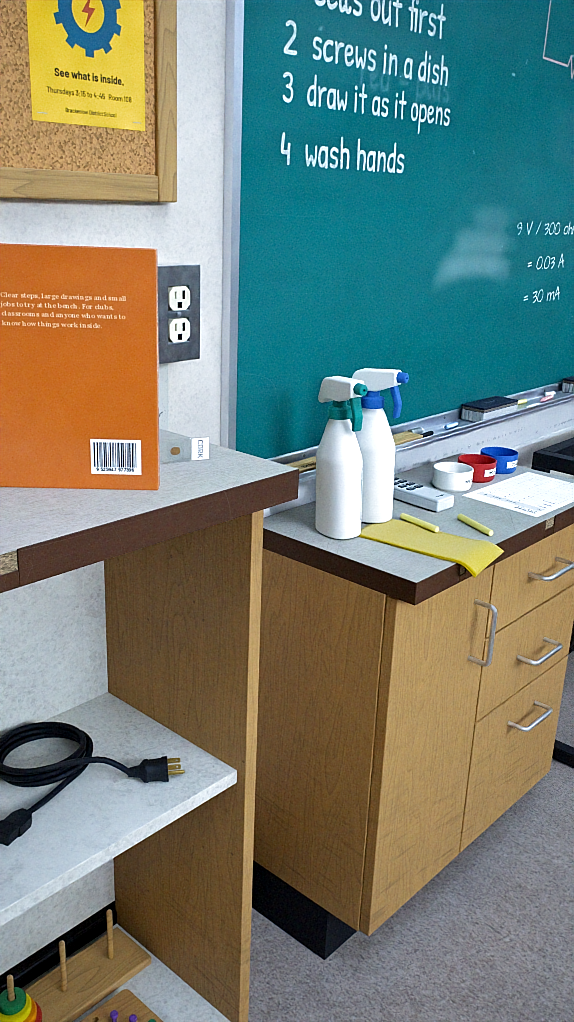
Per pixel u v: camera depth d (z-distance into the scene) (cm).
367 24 127.5
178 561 105.9
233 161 114.9
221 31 110.5
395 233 144.2
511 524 137.7
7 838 92.9
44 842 94.1
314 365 137.5
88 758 102.7
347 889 137.5
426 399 163.2
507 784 163.7
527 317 183.6
